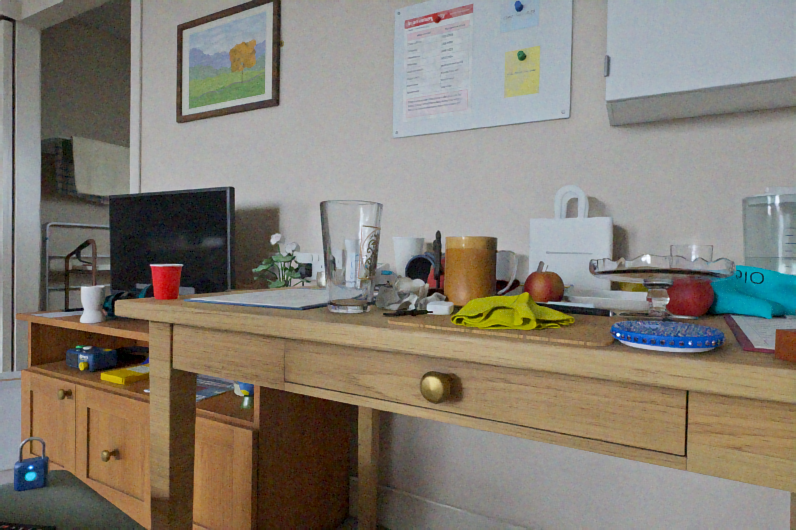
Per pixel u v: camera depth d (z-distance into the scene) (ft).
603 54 3.583
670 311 2.153
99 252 10.757
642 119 3.385
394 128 4.424
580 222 3.272
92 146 9.444
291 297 2.538
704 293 2.044
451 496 4.205
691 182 3.318
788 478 1.201
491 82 3.975
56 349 5.334
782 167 3.076
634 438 1.362
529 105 3.825
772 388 1.111
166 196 4.934
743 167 3.175
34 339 5.136
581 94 3.660
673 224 3.372
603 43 3.582
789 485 1.200
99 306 4.548
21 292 8.020
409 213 4.384
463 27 4.086
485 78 3.999
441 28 4.184
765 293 2.189
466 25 4.073
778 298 2.165
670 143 3.377
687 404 1.325
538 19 3.782
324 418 4.244
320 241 4.881
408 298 2.129
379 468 4.561
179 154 5.930
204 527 3.719
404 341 1.579
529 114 3.826
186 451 2.452
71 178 9.816
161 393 2.378
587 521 3.663
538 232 3.398
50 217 9.842
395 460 4.476
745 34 2.673
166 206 4.939
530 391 1.503
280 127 5.129
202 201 4.676
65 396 4.656
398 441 4.458
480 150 4.052
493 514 4.022
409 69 4.339
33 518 1.953
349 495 4.672
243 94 5.357
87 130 10.456
